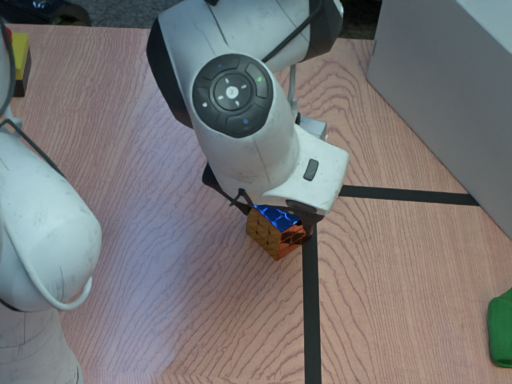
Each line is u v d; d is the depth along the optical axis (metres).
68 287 0.811
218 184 1.088
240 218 1.268
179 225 1.262
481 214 1.269
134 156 1.323
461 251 1.239
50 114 1.364
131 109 1.367
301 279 1.218
